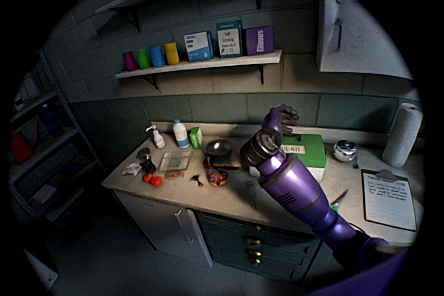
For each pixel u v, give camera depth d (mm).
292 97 999
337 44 609
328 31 594
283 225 720
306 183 499
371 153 937
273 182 506
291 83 955
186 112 1309
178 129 1169
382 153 922
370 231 622
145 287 1414
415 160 833
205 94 1175
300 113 1038
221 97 1146
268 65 939
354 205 720
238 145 1185
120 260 1626
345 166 898
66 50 1306
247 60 760
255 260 1078
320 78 887
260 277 1363
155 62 956
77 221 1935
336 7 535
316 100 962
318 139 892
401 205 661
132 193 1007
